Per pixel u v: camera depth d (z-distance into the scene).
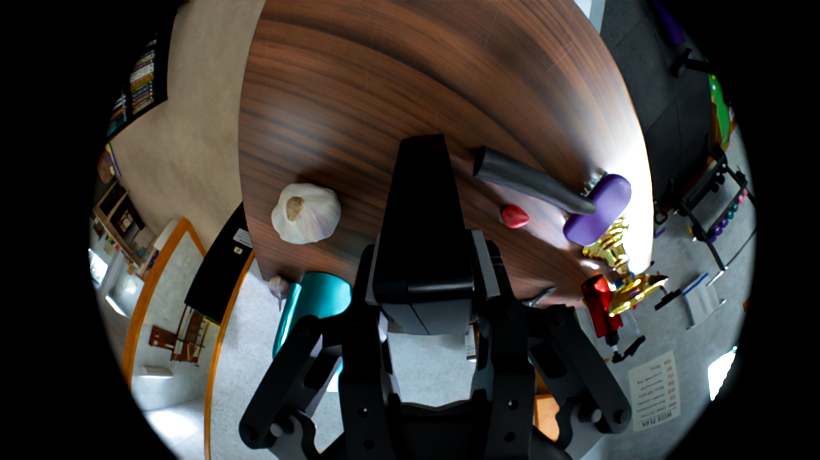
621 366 0.911
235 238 0.470
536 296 0.370
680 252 0.730
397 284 0.057
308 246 0.239
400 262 0.061
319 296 0.261
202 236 1.333
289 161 0.144
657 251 0.981
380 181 0.166
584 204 0.134
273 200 0.176
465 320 0.075
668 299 0.637
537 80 0.095
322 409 0.264
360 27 0.073
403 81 0.104
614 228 0.194
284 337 0.172
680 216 0.771
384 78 0.102
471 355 0.424
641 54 0.256
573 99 0.099
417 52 0.089
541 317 0.057
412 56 0.091
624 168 0.135
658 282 0.116
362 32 0.076
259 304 0.319
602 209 0.142
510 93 0.106
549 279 0.320
